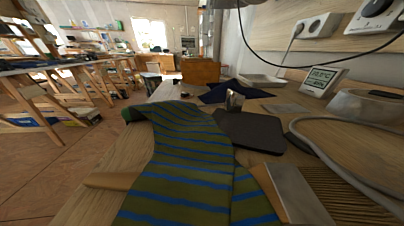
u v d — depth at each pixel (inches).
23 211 27.38
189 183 3.76
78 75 53.20
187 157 5.14
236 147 6.04
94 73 95.83
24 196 30.10
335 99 9.61
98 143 47.25
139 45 192.85
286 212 3.25
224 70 50.81
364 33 11.31
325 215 3.19
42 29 49.30
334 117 8.60
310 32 15.84
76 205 3.69
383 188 4.10
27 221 25.84
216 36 66.08
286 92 14.42
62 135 51.03
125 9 162.47
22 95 35.27
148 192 3.60
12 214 26.85
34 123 53.95
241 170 4.39
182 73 14.76
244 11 37.93
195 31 187.01
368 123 8.00
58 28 167.99
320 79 12.22
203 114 8.52
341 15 13.63
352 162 5.37
